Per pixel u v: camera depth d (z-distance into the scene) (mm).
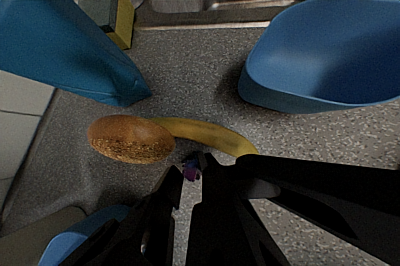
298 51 84
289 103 64
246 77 63
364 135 81
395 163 76
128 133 53
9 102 122
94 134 53
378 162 77
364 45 67
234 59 110
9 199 146
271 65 95
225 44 114
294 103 61
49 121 150
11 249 75
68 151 136
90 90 82
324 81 84
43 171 139
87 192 122
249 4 300
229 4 311
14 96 123
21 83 125
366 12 57
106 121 52
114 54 71
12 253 74
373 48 65
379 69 61
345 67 76
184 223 97
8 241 79
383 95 51
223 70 110
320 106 56
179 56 123
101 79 74
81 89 78
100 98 93
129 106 127
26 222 133
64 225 100
